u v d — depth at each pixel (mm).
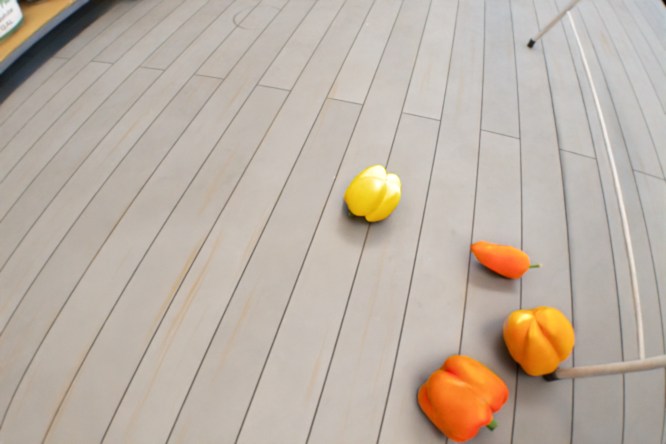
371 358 467
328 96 762
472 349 472
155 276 530
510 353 441
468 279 528
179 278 529
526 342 403
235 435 415
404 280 528
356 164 654
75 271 533
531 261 544
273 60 838
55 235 570
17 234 571
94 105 759
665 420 400
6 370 443
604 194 619
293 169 647
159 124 717
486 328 487
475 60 846
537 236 569
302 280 528
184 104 751
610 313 494
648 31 1025
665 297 504
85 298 509
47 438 399
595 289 516
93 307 501
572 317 493
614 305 501
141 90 783
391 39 892
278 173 642
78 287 518
